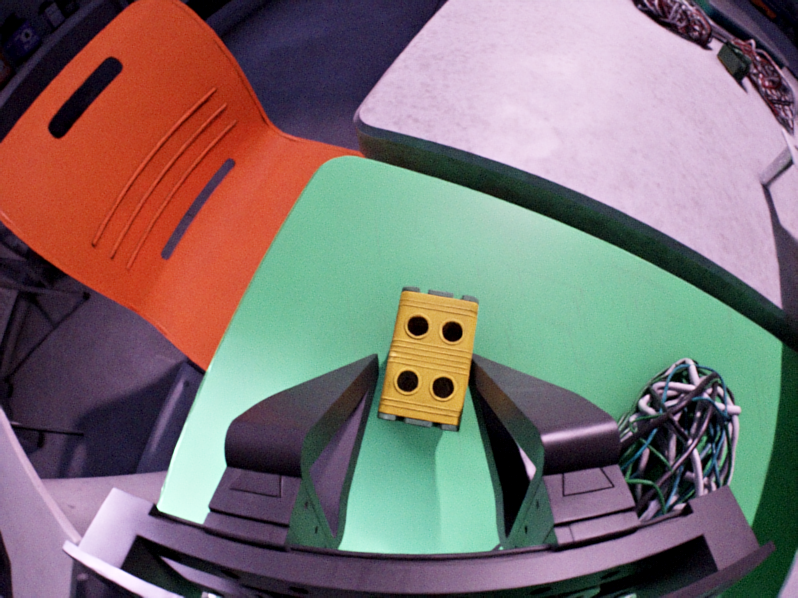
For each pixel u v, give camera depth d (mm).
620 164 202
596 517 54
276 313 180
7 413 698
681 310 167
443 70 238
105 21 838
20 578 122
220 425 163
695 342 160
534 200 216
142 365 940
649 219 187
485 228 189
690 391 130
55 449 844
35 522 151
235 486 65
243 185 563
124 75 312
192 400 886
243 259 529
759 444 132
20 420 880
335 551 56
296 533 61
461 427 158
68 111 935
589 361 163
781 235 179
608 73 238
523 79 232
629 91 230
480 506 145
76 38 753
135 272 437
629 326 167
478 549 137
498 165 206
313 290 183
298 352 173
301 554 55
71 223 316
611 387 158
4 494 156
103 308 1016
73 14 537
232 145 520
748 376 148
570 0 296
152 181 419
